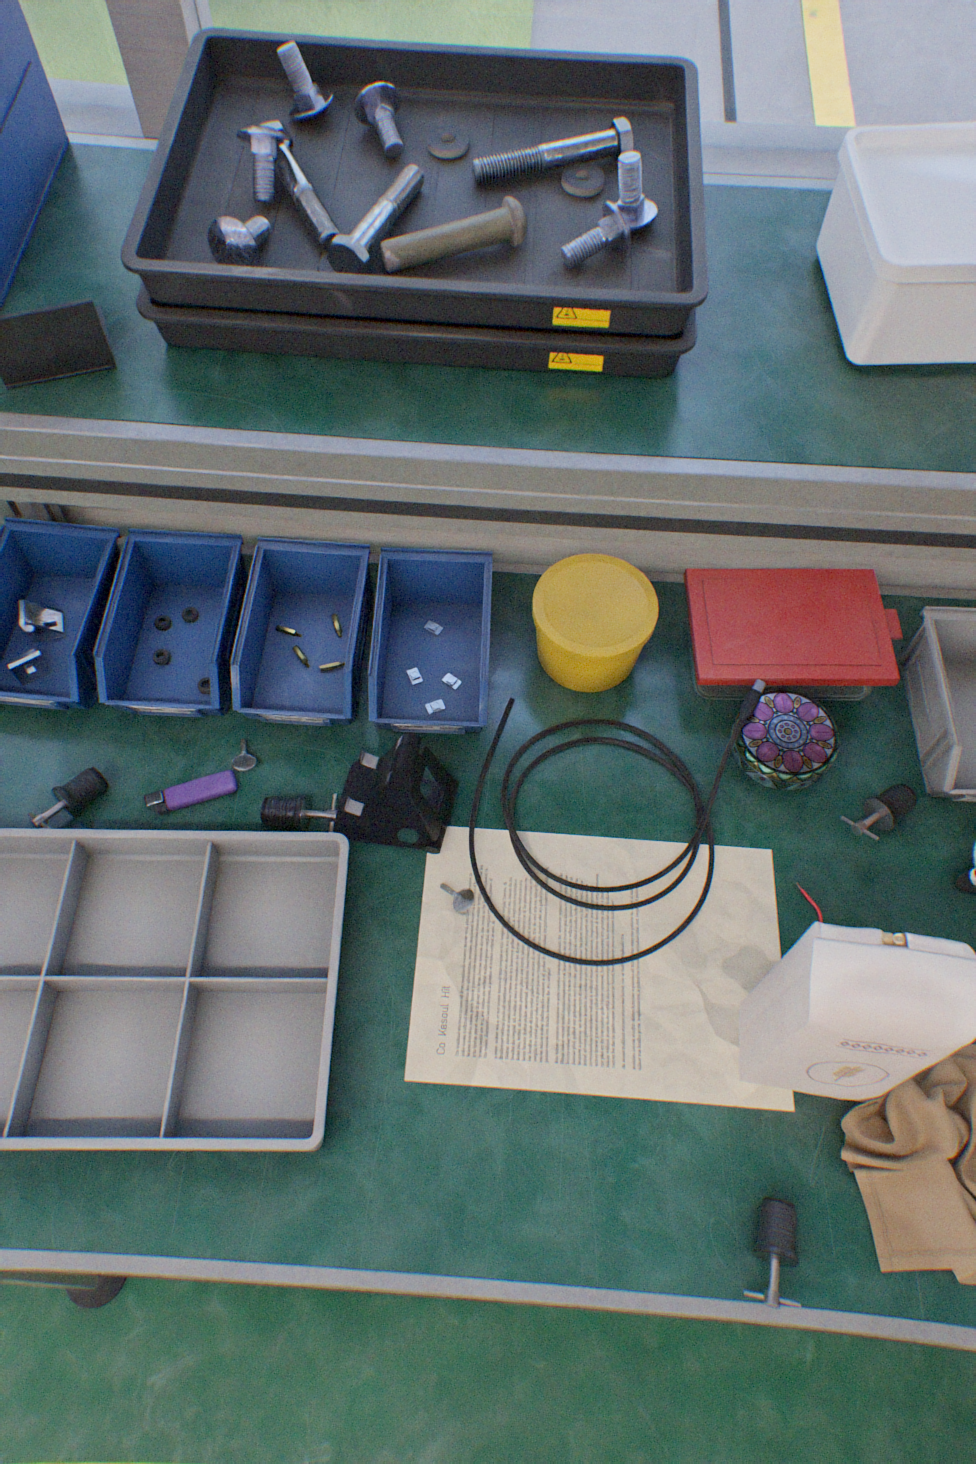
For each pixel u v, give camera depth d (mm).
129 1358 1390
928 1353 1412
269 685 984
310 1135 791
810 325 631
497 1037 832
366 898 886
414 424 587
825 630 966
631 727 968
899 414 596
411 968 858
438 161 648
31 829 868
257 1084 808
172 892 882
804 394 603
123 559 971
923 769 947
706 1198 779
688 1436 1361
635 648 929
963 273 553
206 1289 1428
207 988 832
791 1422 1371
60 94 890
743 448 582
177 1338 1401
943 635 976
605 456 578
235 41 665
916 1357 1409
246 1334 1404
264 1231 763
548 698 988
